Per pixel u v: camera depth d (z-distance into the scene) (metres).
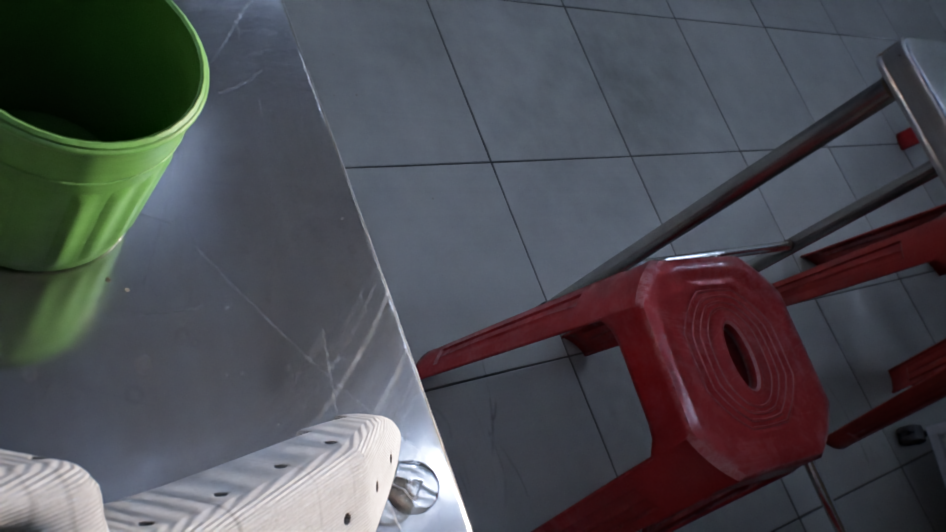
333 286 0.421
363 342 0.416
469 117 1.654
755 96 2.291
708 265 1.099
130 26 0.332
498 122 1.693
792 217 2.125
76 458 0.327
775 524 1.615
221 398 0.367
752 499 1.611
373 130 1.503
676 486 0.996
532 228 1.613
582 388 1.504
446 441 1.305
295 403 0.383
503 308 1.485
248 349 0.383
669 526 1.347
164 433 0.348
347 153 1.448
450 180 1.552
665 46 2.158
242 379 0.375
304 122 0.456
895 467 1.894
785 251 1.696
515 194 1.628
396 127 1.537
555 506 1.362
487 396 1.384
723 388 1.012
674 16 2.247
